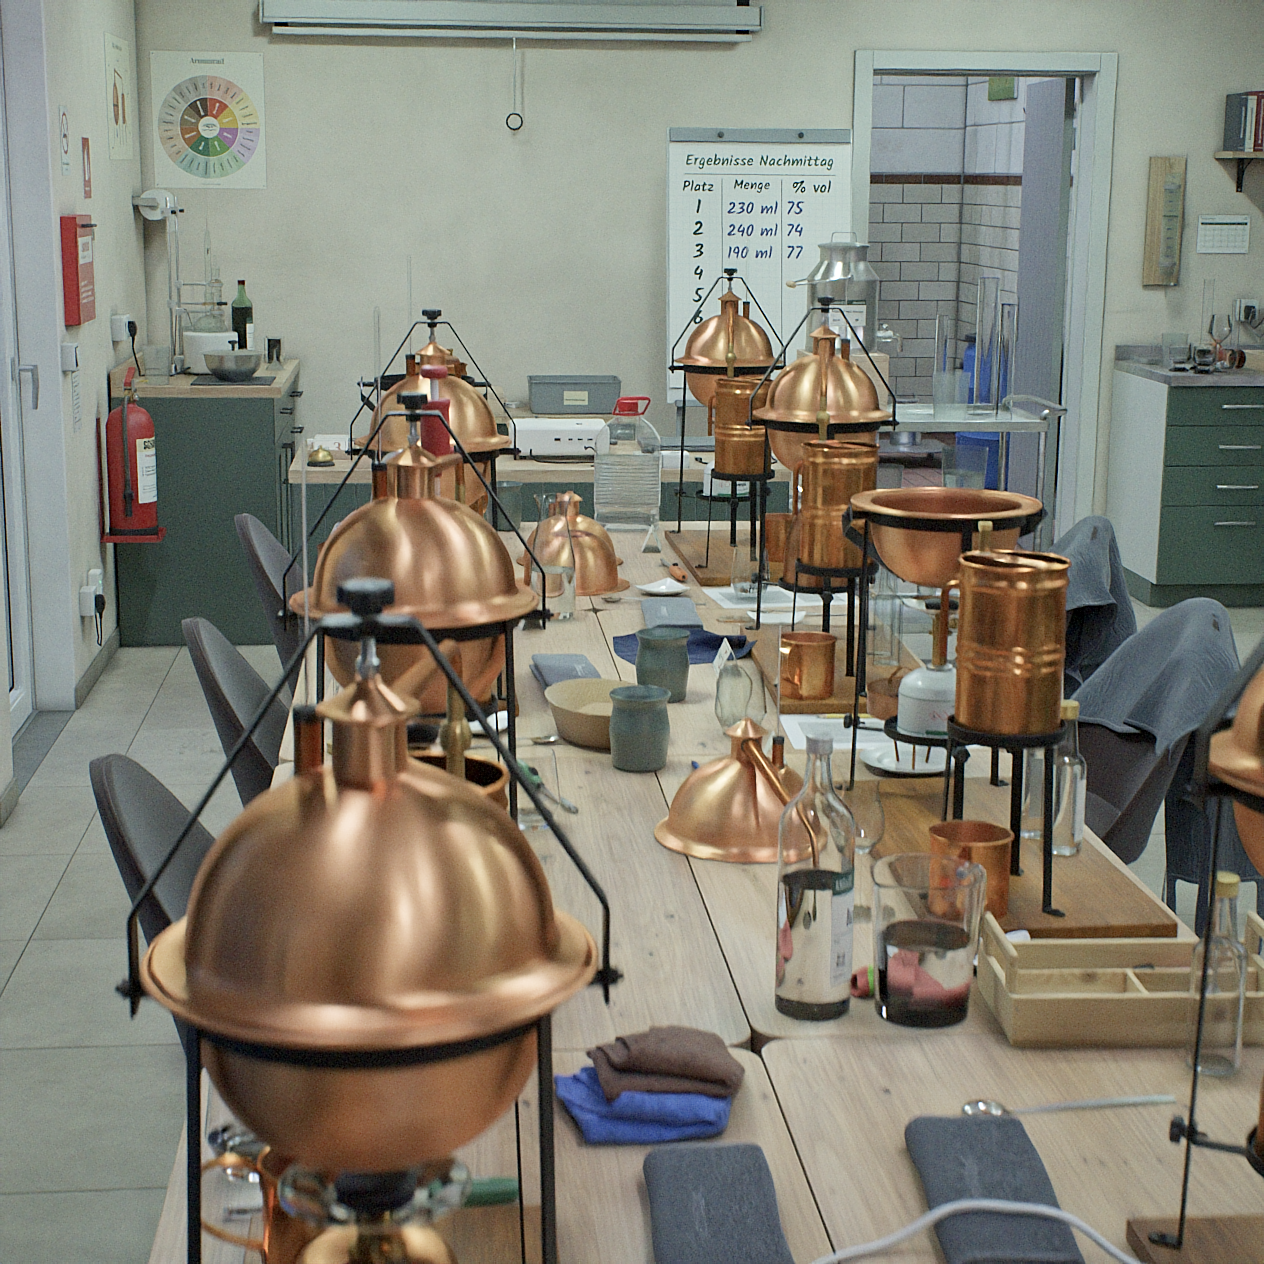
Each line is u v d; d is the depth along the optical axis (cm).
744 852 286.2
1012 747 256.9
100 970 452.9
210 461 746.8
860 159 856.0
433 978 115.5
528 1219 183.9
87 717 659.5
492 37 829.4
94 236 714.2
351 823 117.7
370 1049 115.0
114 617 750.7
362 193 842.9
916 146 1359.6
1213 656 391.5
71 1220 346.1
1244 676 164.5
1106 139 863.2
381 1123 117.2
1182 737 387.7
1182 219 873.9
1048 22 853.2
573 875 279.5
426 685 139.0
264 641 761.3
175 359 792.1
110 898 497.2
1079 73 866.7
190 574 754.2
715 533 531.8
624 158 849.1
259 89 831.4
